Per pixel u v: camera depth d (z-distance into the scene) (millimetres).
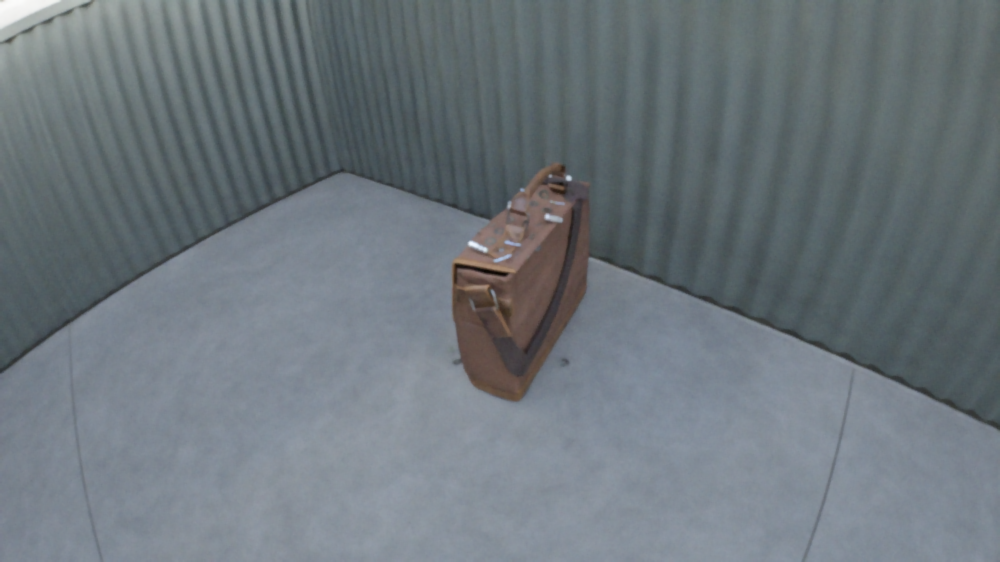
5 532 503
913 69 492
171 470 729
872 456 639
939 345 644
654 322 1018
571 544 620
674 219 998
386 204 1647
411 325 1074
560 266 869
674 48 793
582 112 1027
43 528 549
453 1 1071
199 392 913
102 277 1259
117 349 1052
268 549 613
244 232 1589
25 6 669
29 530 532
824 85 630
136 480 698
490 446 785
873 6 489
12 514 548
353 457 775
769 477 660
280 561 597
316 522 662
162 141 1299
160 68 1183
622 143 988
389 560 610
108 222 1219
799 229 801
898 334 720
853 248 729
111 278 1282
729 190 877
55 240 1061
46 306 1077
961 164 498
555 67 1006
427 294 1171
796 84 661
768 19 628
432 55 1246
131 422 827
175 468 734
